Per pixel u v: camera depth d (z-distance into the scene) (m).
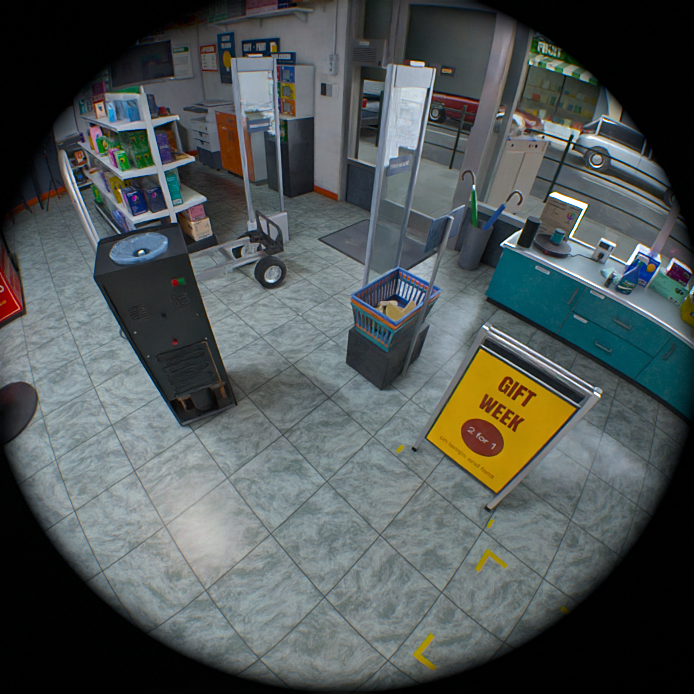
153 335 1.198
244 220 3.345
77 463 1.394
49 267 2.593
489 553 1.244
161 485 1.374
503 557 1.231
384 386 1.834
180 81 4.323
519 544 1.268
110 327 2.085
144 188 2.191
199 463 1.469
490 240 2.816
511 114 2.318
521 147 3.131
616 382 1.974
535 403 1.099
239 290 2.456
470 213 2.826
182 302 1.172
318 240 3.103
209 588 1.100
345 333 2.173
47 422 1.527
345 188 3.735
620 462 1.548
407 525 1.327
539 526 1.323
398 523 1.332
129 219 2.263
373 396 1.811
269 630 1.016
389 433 1.648
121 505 1.286
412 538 1.288
